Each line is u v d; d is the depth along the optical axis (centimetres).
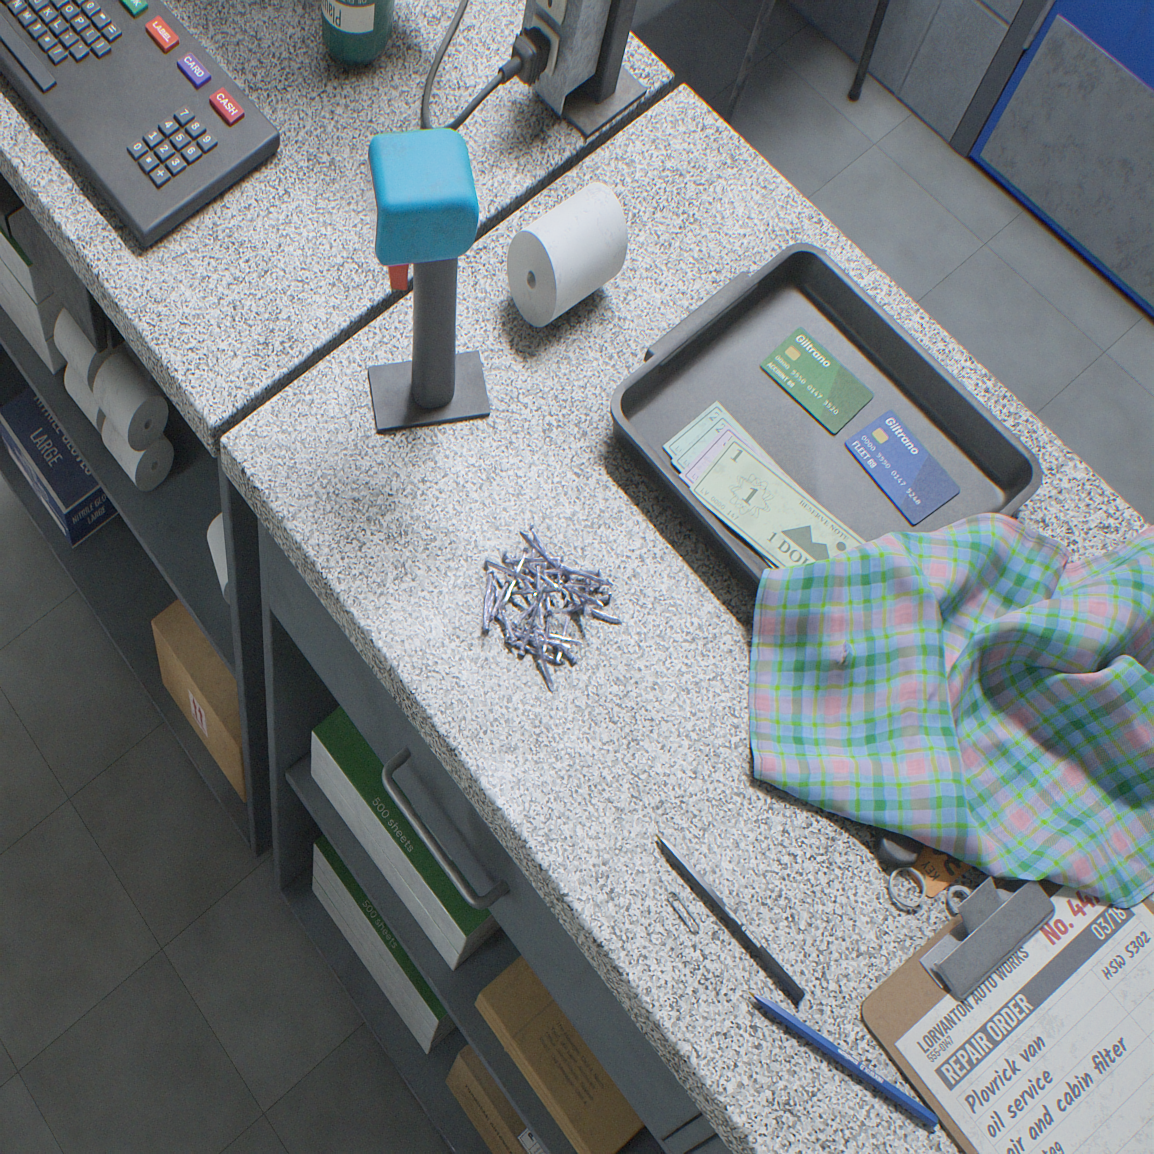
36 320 146.4
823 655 81.1
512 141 100.9
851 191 220.8
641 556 87.6
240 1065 175.0
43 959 181.6
